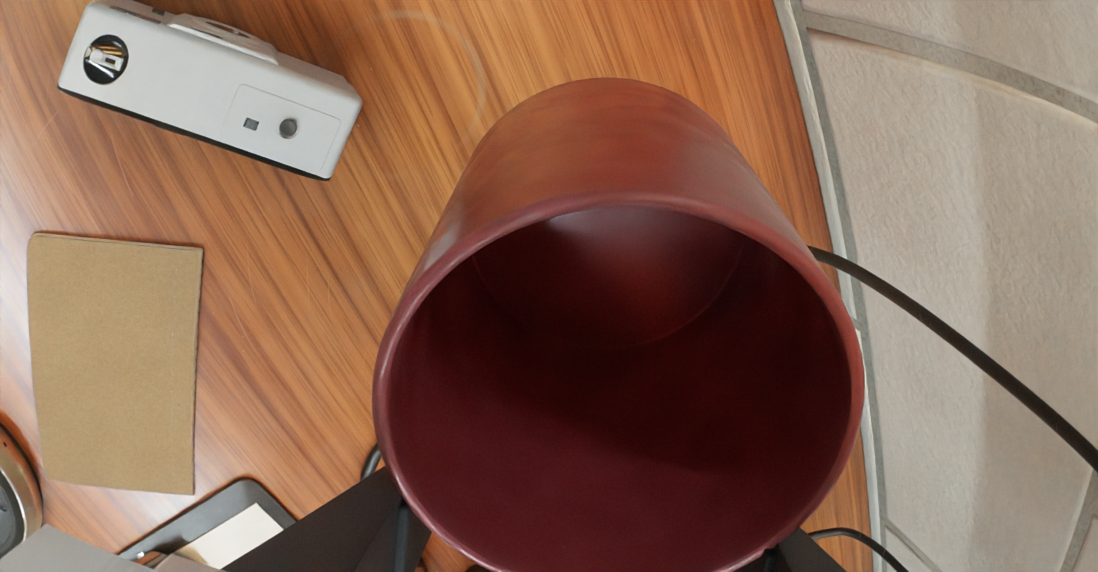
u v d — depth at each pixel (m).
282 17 0.301
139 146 0.299
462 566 0.460
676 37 0.369
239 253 0.336
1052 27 0.221
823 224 0.452
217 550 0.388
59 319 0.308
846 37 0.360
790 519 0.131
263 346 0.358
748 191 0.124
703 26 0.372
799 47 0.404
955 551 0.501
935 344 0.420
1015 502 0.394
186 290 0.328
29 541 0.066
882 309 0.463
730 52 0.383
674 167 0.120
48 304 0.304
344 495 0.129
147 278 0.319
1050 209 0.275
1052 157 0.259
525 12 0.338
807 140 0.423
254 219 0.332
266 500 0.388
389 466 0.128
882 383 0.509
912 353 0.451
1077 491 0.322
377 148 0.340
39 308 0.302
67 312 0.309
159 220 0.315
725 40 0.379
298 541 0.109
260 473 0.384
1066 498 0.335
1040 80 0.246
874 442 0.569
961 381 0.408
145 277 0.319
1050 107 0.247
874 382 0.524
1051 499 0.351
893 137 0.365
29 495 0.318
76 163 0.290
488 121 0.354
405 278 0.370
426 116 0.342
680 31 0.368
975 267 0.349
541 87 0.356
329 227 0.347
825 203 0.468
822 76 0.396
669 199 0.107
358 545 0.111
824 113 0.418
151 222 0.314
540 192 0.113
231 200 0.325
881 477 0.586
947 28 0.284
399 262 0.366
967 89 0.293
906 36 0.316
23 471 0.317
